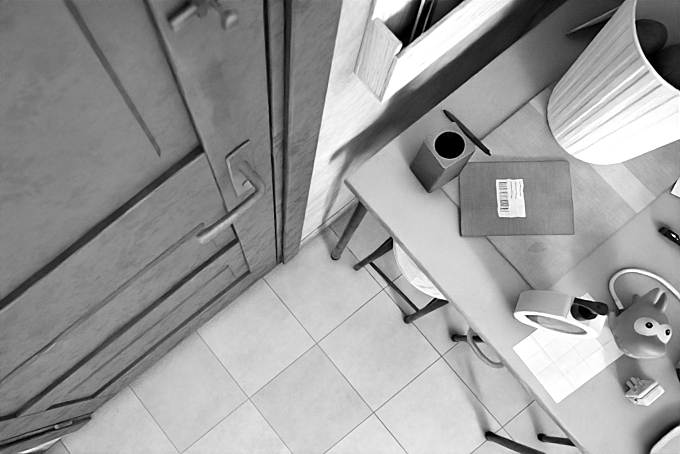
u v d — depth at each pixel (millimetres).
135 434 1654
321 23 487
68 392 1208
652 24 788
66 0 302
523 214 922
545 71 966
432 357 1639
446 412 1615
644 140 793
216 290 1375
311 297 1684
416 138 961
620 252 915
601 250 917
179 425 1650
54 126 384
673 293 899
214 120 539
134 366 1471
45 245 527
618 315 898
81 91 372
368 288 1678
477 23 682
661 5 798
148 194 586
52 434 1393
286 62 526
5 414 1000
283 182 910
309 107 650
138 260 743
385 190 951
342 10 528
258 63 502
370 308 1670
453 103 967
